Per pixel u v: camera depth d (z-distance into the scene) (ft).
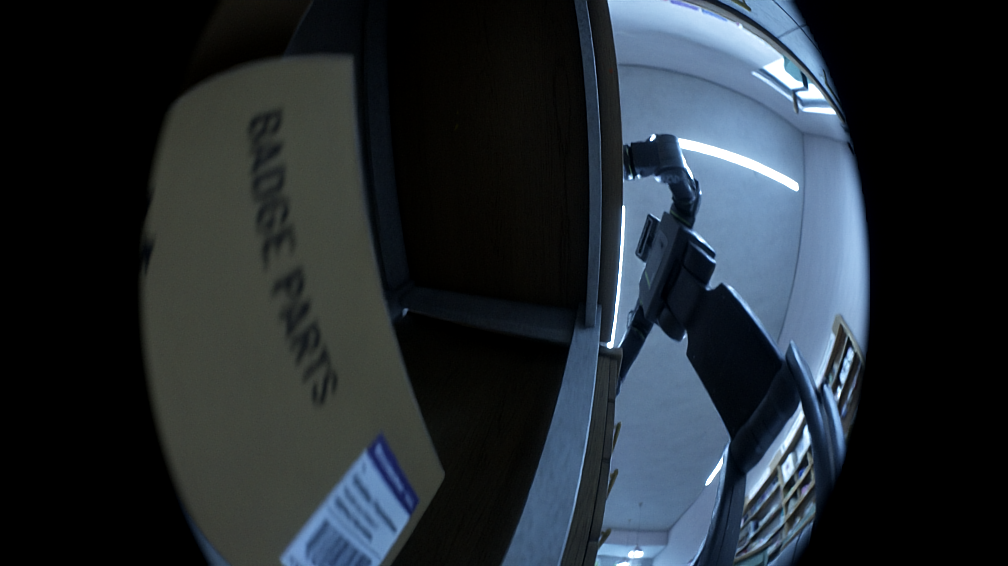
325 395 0.397
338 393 0.431
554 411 1.019
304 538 0.253
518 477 1.102
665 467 12.094
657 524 14.453
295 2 0.166
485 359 1.923
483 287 2.104
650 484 13.136
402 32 1.537
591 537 0.778
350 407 0.460
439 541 0.818
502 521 0.908
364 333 0.510
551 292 1.850
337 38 1.236
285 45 0.268
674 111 6.589
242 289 0.222
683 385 9.989
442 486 1.070
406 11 1.436
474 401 1.572
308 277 0.366
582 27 0.905
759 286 6.506
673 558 10.705
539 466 0.808
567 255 1.700
